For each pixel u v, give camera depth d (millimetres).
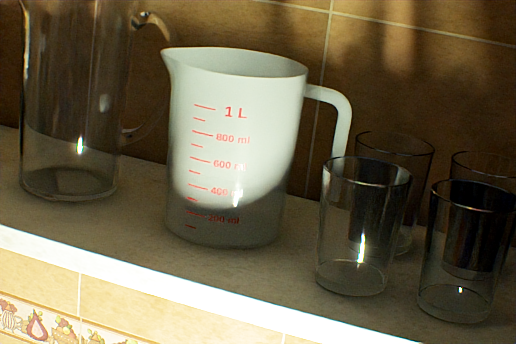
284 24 864
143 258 715
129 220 787
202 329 982
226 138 716
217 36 892
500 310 696
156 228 778
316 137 881
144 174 909
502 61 798
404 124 846
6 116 1009
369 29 836
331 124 872
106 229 762
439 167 843
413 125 843
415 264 768
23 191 822
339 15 843
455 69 816
